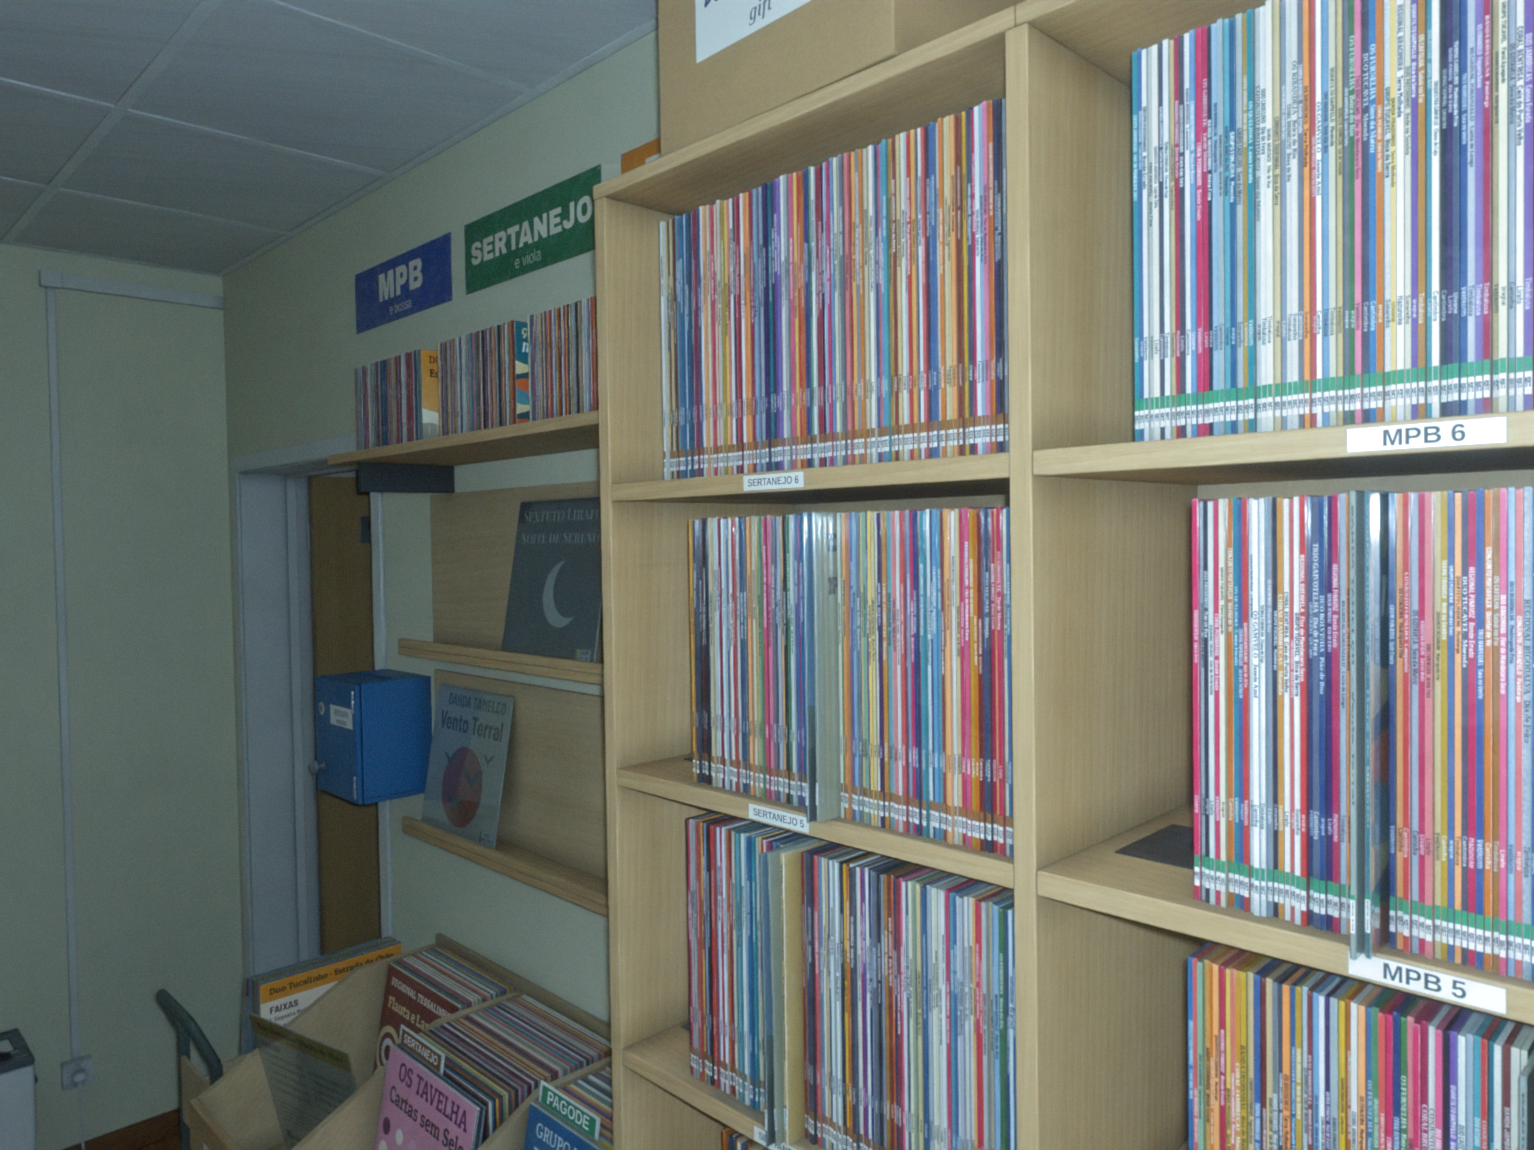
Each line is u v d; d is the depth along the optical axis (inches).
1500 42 25.92
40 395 118.96
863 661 41.19
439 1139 69.01
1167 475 35.86
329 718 94.69
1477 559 26.52
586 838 77.65
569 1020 78.27
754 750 46.05
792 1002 43.81
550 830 81.10
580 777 77.98
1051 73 35.60
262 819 131.74
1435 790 27.38
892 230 39.37
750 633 45.85
